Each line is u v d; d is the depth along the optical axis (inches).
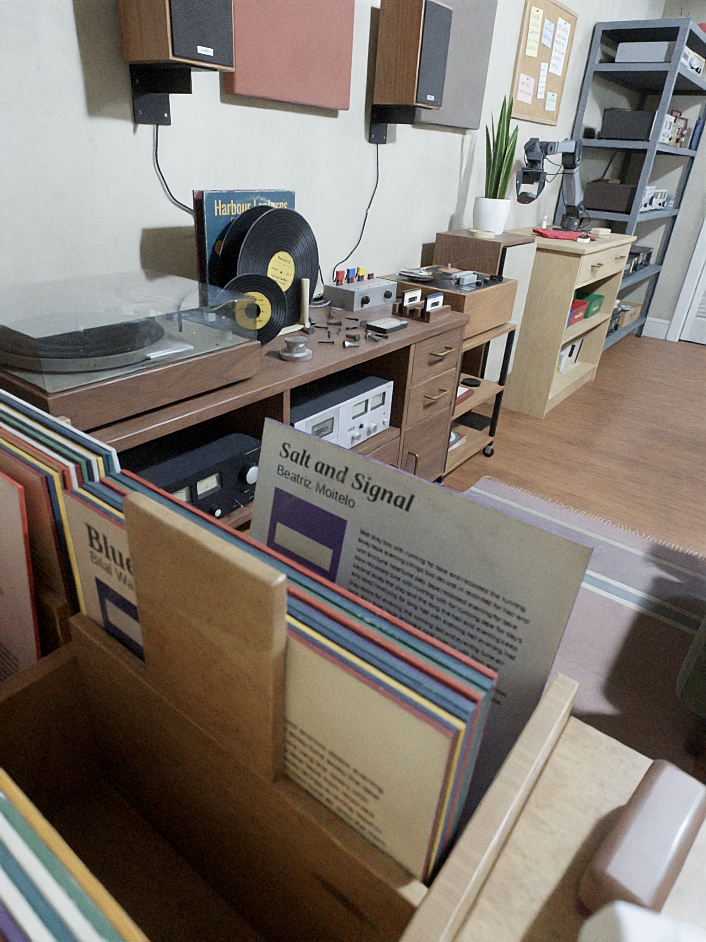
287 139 67.62
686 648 63.32
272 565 14.22
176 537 12.51
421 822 11.70
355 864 12.84
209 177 61.04
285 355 53.51
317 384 63.93
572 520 84.61
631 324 168.57
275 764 13.70
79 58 47.61
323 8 63.22
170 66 48.90
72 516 16.64
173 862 19.71
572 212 122.44
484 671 11.75
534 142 105.15
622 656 61.68
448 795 11.61
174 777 17.61
